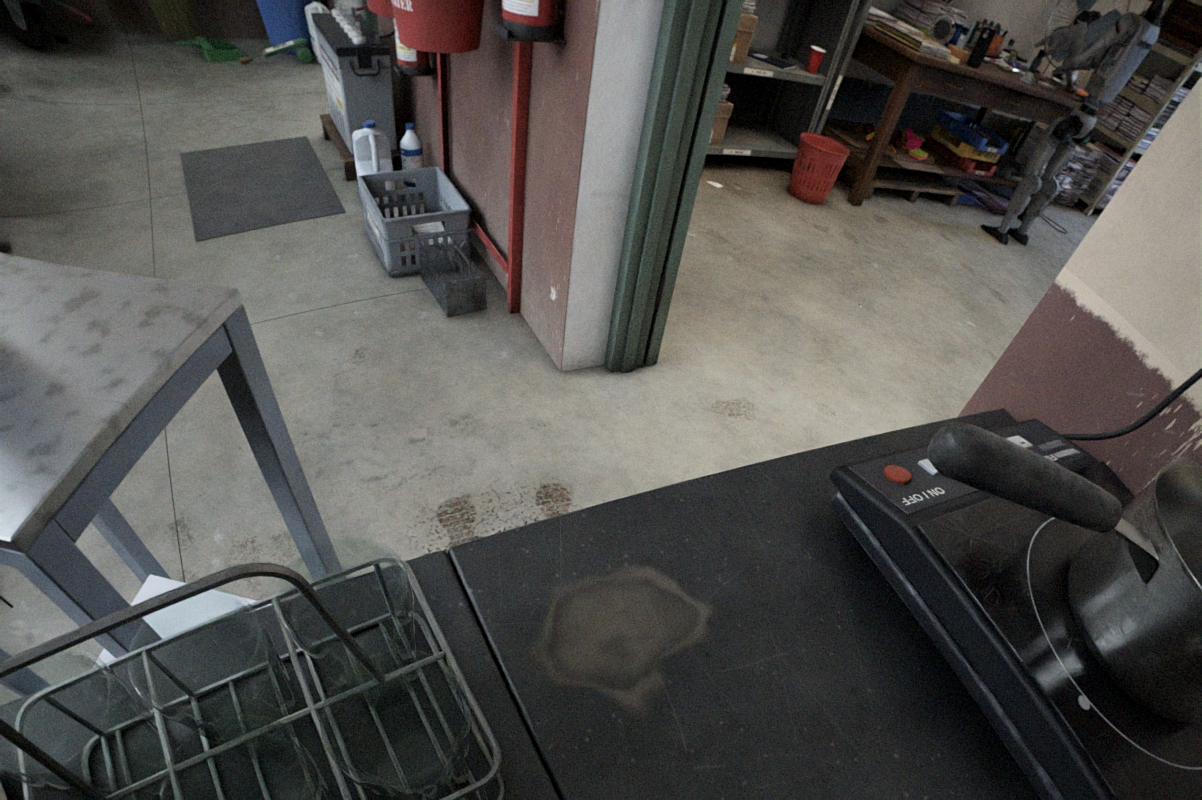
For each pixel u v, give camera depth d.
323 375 1.522
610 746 0.354
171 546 1.209
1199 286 0.416
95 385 0.379
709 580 0.423
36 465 0.339
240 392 0.523
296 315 1.621
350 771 0.315
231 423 1.393
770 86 2.688
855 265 2.411
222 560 1.219
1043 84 2.581
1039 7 2.798
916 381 2.046
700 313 1.969
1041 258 3.097
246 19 2.684
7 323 0.393
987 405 0.651
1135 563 0.334
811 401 1.850
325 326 1.617
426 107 1.866
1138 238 0.441
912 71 2.186
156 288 0.439
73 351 0.391
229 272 1.675
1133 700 0.369
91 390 0.376
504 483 1.457
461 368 1.623
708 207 2.410
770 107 2.773
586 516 0.429
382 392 1.528
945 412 1.992
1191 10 3.015
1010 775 0.399
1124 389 0.511
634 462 1.571
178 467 1.304
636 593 0.406
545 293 1.584
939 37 2.279
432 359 1.621
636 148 1.199
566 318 1.538
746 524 0.455
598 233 1.356
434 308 1.733
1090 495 0.275
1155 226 0.425
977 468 0.256
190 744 0.305
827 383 1.917
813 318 2.104
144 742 0.300
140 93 2.225
